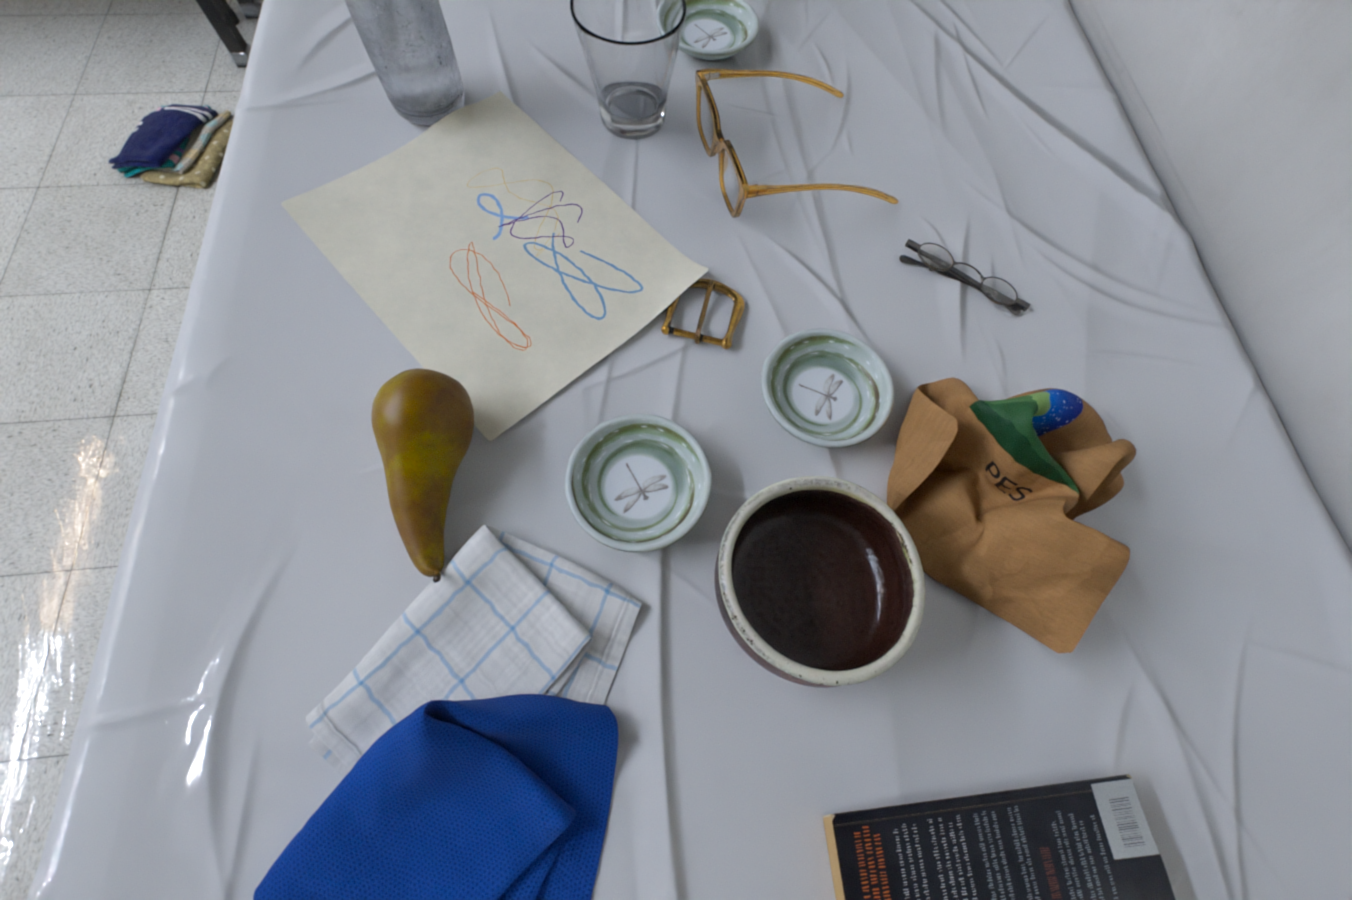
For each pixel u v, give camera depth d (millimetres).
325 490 409
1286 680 394
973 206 541
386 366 447
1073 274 516
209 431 411
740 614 333
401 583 389
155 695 349
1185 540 430
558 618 372
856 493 363
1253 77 472
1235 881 351
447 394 383
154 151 1378
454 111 533
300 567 389
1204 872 352
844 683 323
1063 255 523
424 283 476
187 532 384
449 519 407
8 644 1036
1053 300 505
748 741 366
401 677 359
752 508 357
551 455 428
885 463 441
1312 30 431
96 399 1213
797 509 403
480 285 479
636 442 424
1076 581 364
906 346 480
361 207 501
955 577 393
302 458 416
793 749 365
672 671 378
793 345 453
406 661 361
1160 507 439
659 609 391
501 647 370
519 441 431
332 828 322
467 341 459
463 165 525
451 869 325
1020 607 384
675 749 361
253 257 466
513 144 537
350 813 323
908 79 599
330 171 511
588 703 362
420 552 376
